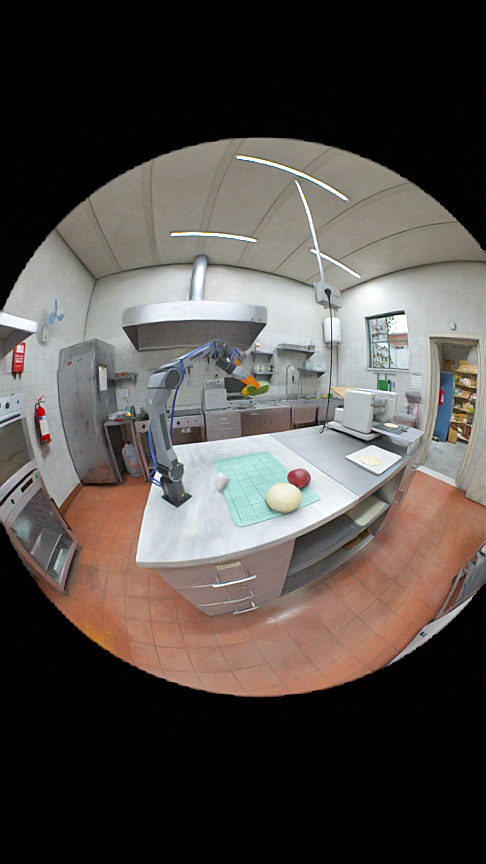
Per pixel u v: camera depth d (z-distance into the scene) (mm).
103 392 1505
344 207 584
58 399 1008
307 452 879
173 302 1397
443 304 934
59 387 990
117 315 1621
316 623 388
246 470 707
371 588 522
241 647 247
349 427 1090
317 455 836
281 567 449
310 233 1219
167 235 1027
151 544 288
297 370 3017
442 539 558
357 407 1007
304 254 1734
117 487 1564
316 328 2993
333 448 911
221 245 1519
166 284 1812
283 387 2978
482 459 636
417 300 1334
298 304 2735
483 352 552
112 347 1648
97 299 1338
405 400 2013
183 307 1458
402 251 892
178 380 440
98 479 1421
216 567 331
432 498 1120
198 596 345
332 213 747
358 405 997
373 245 1070
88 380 1206
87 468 1331
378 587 504
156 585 579
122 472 1824
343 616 386
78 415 1204
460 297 586
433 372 1516
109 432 1627
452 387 2159
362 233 928
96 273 1034
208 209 753
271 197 638
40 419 610
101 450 1412
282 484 506
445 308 931
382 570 630
